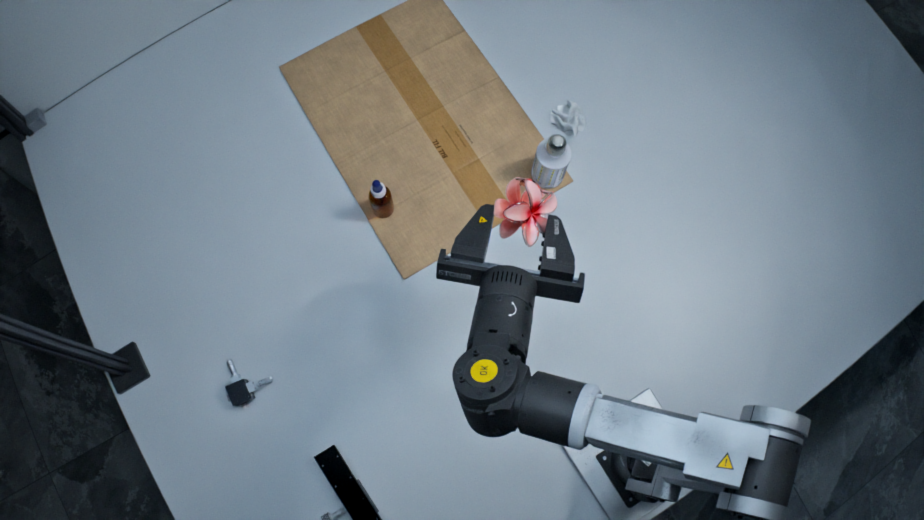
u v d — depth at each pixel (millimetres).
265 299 1010
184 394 969
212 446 949
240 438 953
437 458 950
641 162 1075
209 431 955
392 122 1085
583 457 942
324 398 971
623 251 1034
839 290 1019
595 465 938
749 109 1105
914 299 1015
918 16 2171
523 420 587
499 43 1132
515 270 687
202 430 955
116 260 1024
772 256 1034
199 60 1123
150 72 1117
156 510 1697
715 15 1156
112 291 1010
